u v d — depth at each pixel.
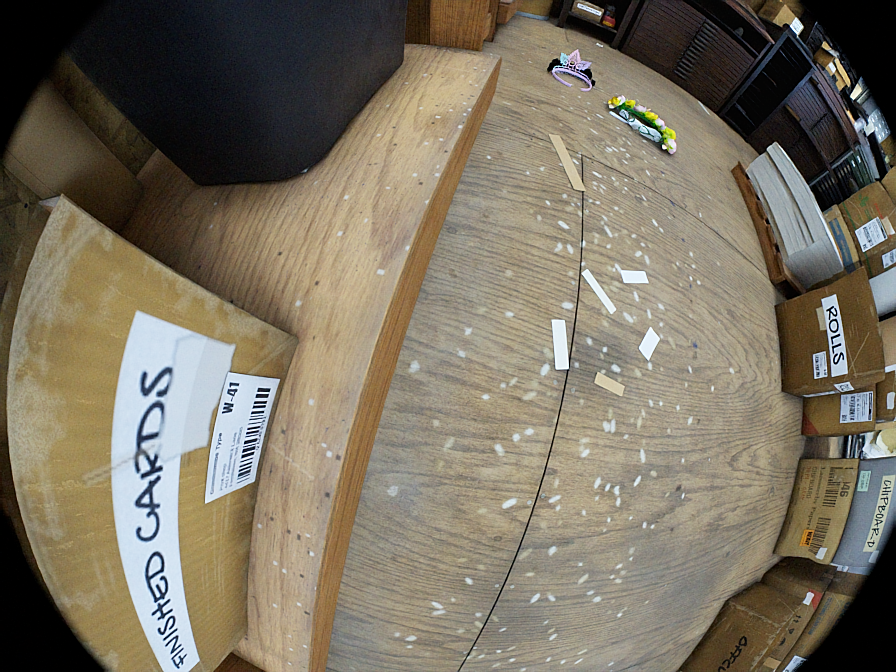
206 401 0.086
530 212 0.437
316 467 0.146
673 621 0.245
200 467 0.082
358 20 0.118
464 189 0.439
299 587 0.120
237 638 0.076
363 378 0.162
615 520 0.323
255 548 0.125
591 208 0.454
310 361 0.162
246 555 0.117
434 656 0.243
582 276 0.414
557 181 0.463
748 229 0.539
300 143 0.162
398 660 0.235
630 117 0.589
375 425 0.232
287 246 0.179
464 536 0.312
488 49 0.638
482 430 0.350
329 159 0.203
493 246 0.415
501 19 0.550
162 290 0.055
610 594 0.284
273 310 0.167
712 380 0.390
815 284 0.396
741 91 0.575
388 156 0.205
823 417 0.284
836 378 0.194
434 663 0.237
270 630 0.101
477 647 0.253
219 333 0.089
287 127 0.140
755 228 0.550
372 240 0.184
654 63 0.836
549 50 0.697
